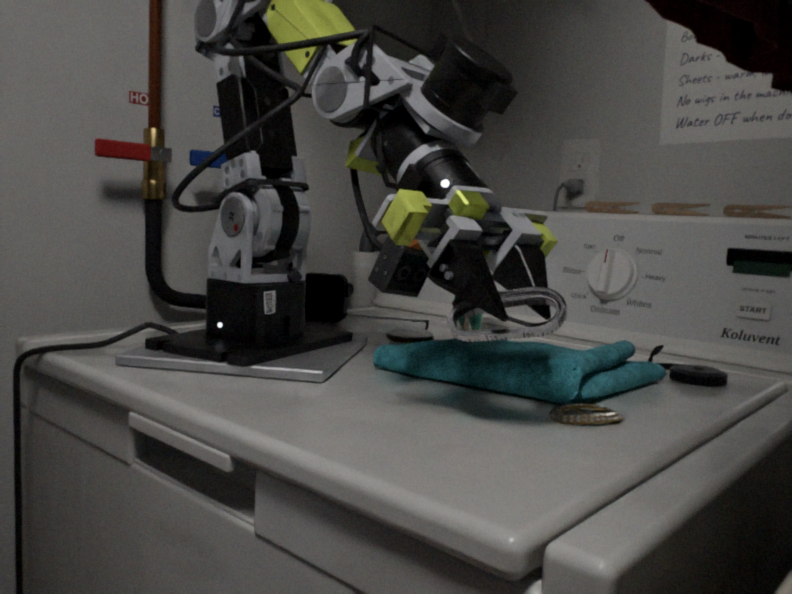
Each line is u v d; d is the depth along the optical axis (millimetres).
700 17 371
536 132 1218
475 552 343
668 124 1065
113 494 623
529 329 472
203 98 1007
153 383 582
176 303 969
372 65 542
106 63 897
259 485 475
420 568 381
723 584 448
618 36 1112
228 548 507
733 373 740
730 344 801
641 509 373
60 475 698
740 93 996
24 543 772
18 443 690
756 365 775
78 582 682
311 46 538
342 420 504
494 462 431
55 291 881
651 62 1079
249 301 667
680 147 1057
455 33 1322
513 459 438
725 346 805
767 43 401
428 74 584
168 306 1002
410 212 449
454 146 542
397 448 449
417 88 535
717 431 544
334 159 1210
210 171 1029
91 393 618
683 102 1049
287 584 463
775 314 777
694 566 396
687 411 575
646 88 1086
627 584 321
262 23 673
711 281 828
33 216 852
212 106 1020
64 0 851
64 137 869
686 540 380
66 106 866
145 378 598
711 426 541
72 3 858
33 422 737
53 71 850
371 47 539
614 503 381
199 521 531
